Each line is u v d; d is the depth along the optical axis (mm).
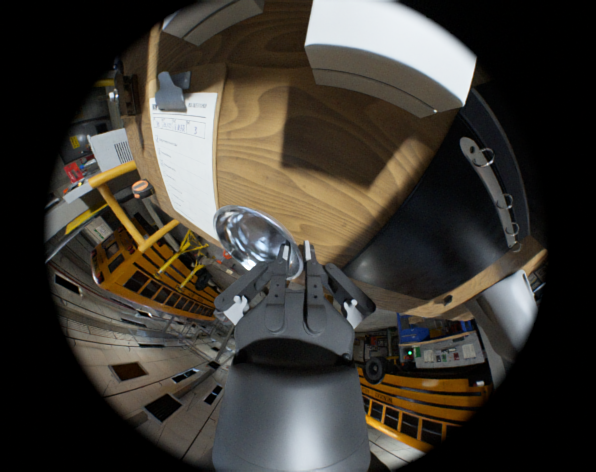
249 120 76
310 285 80
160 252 2259
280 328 52
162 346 3579
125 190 1932
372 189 90
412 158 59
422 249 103
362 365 3081
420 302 190
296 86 51
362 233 124
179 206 208
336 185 99
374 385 1900
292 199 123
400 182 76
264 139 87
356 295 76
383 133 58
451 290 128
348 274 180
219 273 4192
